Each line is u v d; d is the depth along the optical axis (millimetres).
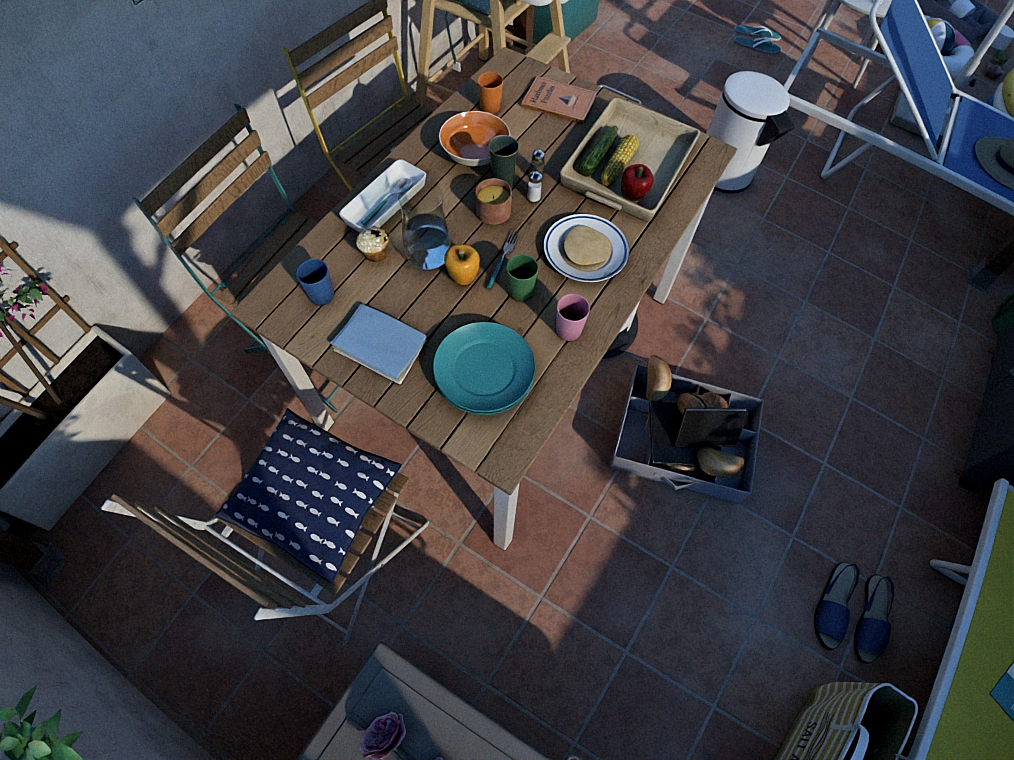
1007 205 2251
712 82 2970
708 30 3166
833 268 2479
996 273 2368
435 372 1357
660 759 1702
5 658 1300
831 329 2348
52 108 1488
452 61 2743
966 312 2403
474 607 1884
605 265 1530
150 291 2130
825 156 2767
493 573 1930
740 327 2342
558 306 1386
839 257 2505
